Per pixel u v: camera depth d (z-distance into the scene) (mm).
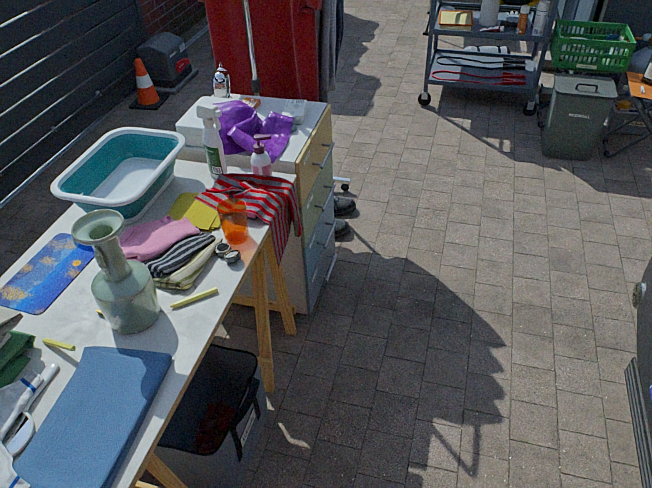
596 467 1717
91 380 1086
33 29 2919
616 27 3050
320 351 2102
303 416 1892
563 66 2995
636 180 2883
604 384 1946
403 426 1851
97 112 3518
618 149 3118
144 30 3888
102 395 1060
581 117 2856
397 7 5092
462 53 3799
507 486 1683
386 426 1853
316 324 2205
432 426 1847
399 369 2027
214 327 1210
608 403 1888
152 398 1064
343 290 2344
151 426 1028
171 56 3751
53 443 984
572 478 1693
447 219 2686
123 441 982
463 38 4459
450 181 2928
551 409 1879
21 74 2894
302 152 1716
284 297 1953
